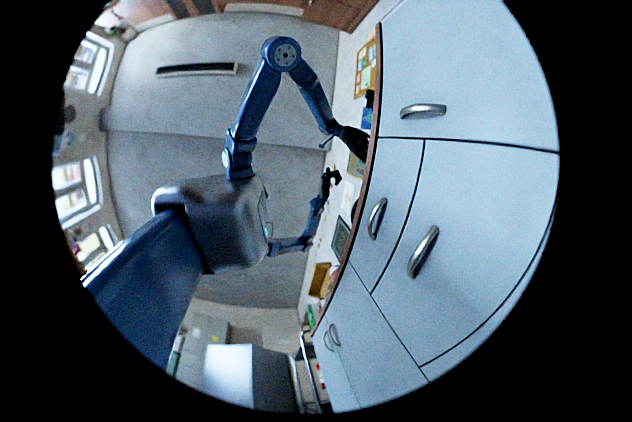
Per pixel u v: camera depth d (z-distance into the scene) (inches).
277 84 17.00
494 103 3.34
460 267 4.13
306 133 75.08
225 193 16.62
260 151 79.77
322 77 79.40
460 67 5.01
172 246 10.37
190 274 11.35
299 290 102.32
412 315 5.42
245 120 18.72
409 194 9.57
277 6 60.03
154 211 13.12
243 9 60.06
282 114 71.38
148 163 65.72
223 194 16.41
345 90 65.56
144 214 68.41
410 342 3.95
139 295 3.71
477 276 2.86
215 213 14.85
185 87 64.85
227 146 21.87
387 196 12.01
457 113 5.90
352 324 10.96
